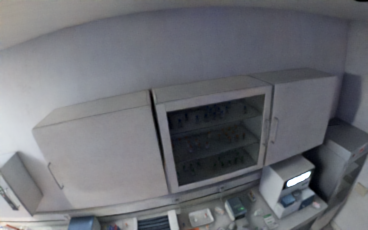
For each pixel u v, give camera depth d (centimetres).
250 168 115.3
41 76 92.7
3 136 98.9
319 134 122.0
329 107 113.2
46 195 127.0
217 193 164.1
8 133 99.3
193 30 103.8
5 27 44.4
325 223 174.0
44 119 84.5
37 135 74.9
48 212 132.4
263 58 121.1
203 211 154.1
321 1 69.5
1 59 80.6
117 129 83.7
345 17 110.8
